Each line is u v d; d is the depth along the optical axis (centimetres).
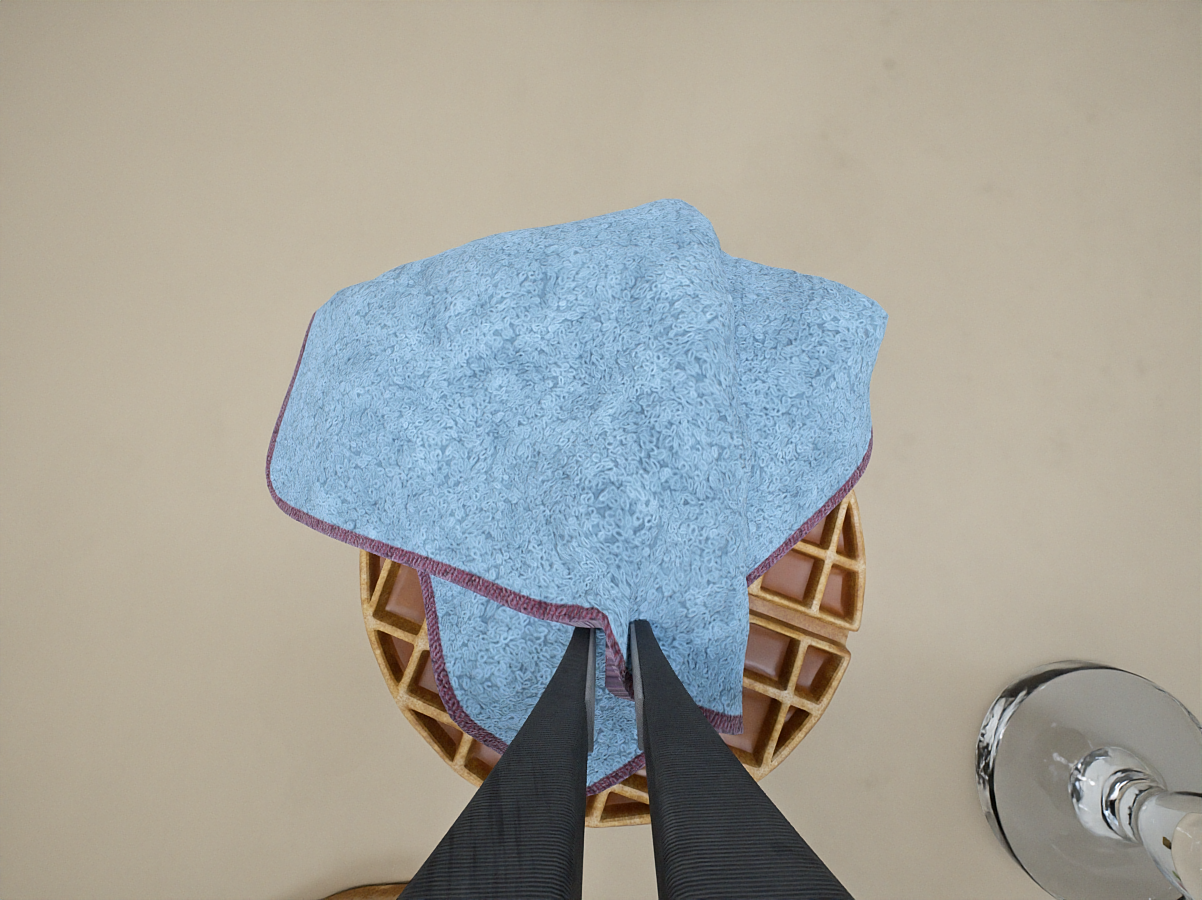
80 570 14.7
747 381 11.3
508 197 16.0
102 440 15.2
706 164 16.1
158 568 14.7
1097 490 14.5
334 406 12.5
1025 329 15.2
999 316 15.3
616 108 16.4
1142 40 16.4
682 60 16.6
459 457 11.3
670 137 16.2
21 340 15.7
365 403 12.0
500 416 11.2
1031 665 14.0
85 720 14.2
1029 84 16.3
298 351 15.5
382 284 12.8
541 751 5.7
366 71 16.7
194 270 15.9
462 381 11.5
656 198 16.0
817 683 12.8
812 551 12.8
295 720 14.1
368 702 14.1
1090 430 14.8
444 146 16.3
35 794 13.9
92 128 16.6
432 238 15.9
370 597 12.9
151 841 13.7
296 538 14.7
